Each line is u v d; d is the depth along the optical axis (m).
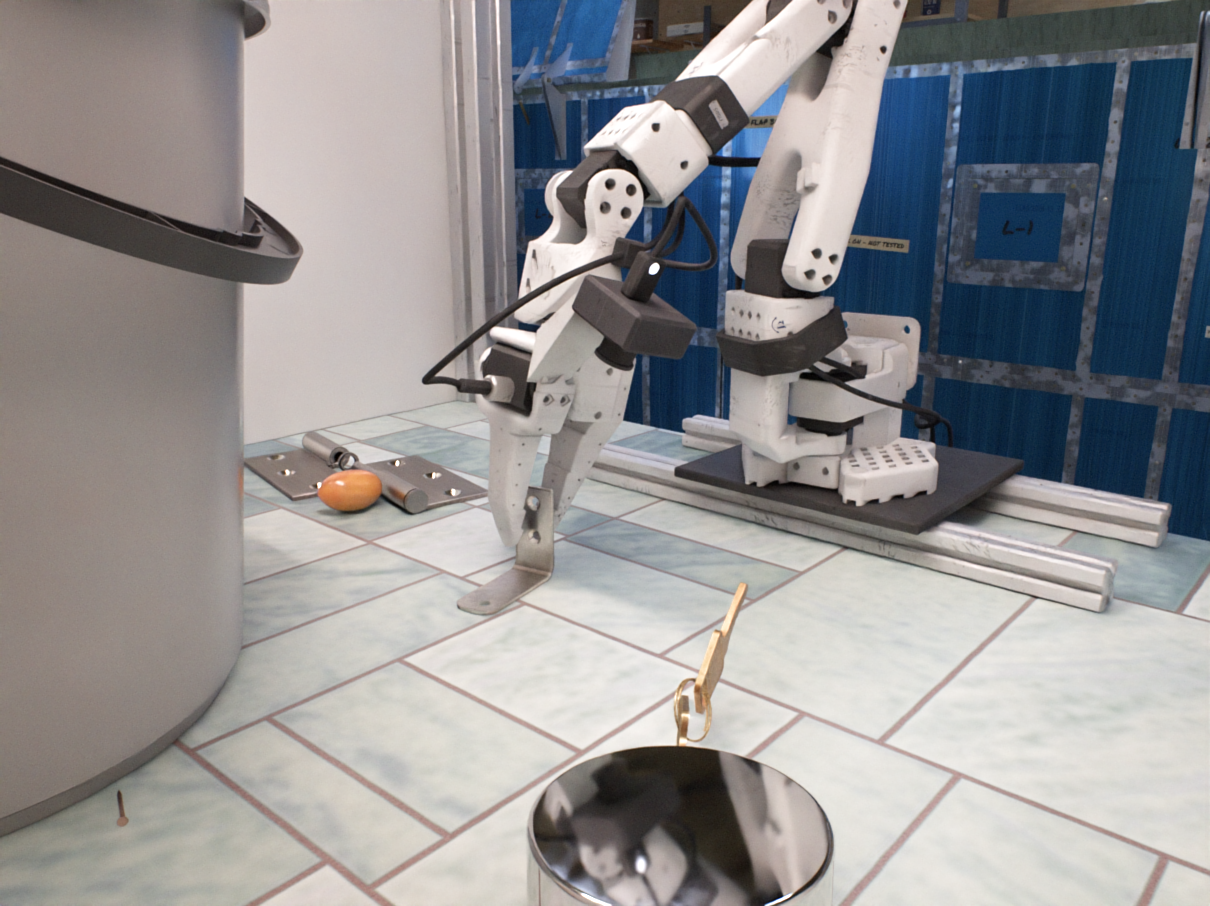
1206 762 0.316
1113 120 1.620
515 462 0.433
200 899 0.255
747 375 0.489
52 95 0.237
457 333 0.817
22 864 0.268
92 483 0.270
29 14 0.228
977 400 1.866
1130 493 1.723
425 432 0.731
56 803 0.289
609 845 0.219
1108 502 0.512
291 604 0.433
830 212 0.443
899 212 1.890
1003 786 0.303
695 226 2.205
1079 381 1.739
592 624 0.414
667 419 2.378
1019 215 1.747
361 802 0.295
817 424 0.505
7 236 0.235
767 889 0.205
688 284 2.250
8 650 0.262
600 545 0.504
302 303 0.708
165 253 0.250
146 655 0.300
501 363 0.429
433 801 0.295
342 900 0.255
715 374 2.253
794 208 0.492
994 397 1.844
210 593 0.329
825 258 0.448
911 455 0.517
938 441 1.935
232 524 0.344
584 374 0.427
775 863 0.214
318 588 0.450
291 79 0.671
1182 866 0.268
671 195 0.421
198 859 0.270
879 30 0.441
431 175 0.775
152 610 0.299
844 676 0.371
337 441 0.705
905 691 0.360
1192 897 0.256
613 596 0.442
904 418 1.971
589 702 0.352
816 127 0.452
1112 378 1.702
